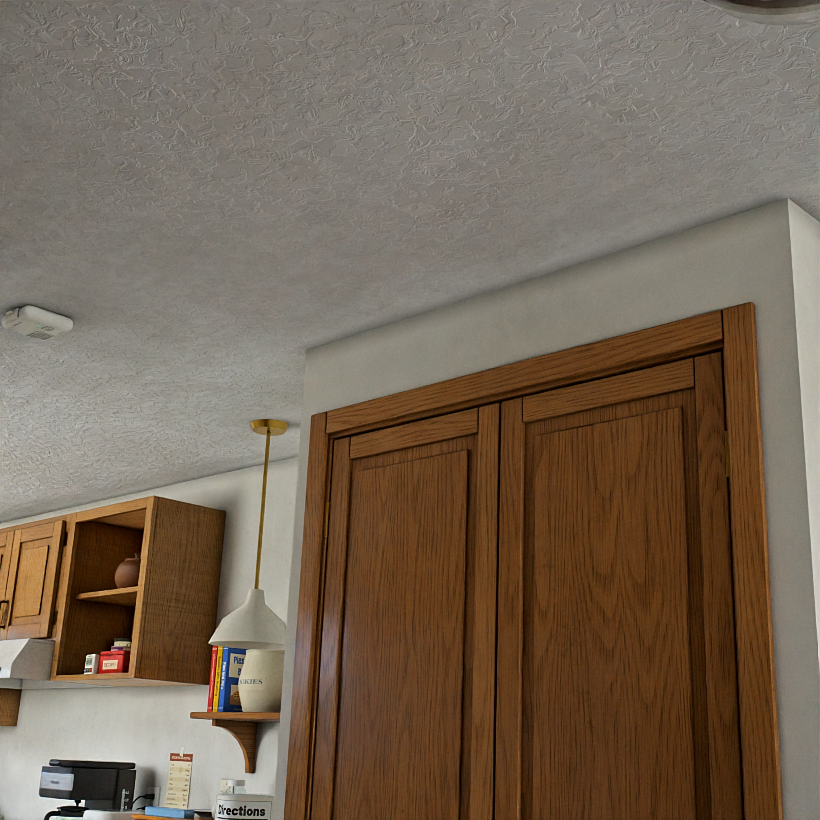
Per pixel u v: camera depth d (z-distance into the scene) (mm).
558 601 2105
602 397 2147
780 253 1955
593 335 2196
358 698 2401
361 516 2532
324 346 2765
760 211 2004
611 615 2018
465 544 2303
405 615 2365
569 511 2138
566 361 2207
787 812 1713
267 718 3360
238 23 1526
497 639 2189
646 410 2082
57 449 3864
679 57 1577
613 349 2135
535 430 2254
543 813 2016
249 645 3402
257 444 3732
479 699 2174
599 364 2150
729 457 1913
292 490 3854
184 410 3360
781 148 1810
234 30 1542
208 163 1903
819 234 2049
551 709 2058
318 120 1761
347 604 2505
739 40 1536
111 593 3997
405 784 2253
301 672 2515
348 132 1794
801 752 1721
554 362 2228
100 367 2983
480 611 2225
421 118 1748
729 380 1947
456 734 2195
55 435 3681
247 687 3469
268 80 1657
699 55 1572
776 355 1913
